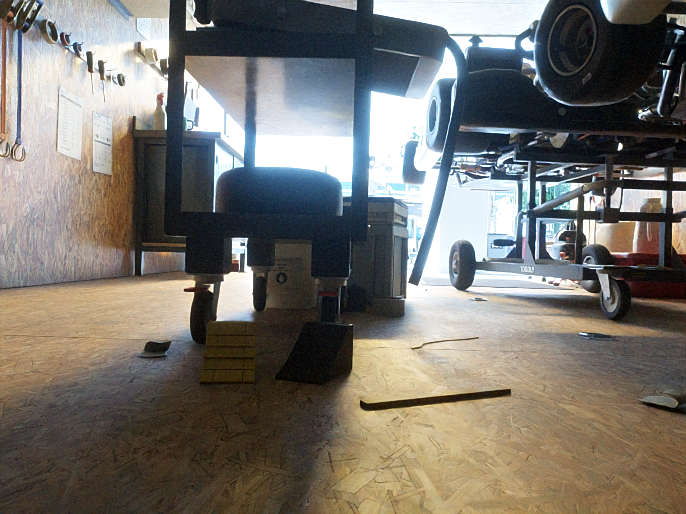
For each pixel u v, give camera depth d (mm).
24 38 2202
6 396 635
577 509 390
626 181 1685
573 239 3592
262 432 535
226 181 1059
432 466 462
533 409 644
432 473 447
